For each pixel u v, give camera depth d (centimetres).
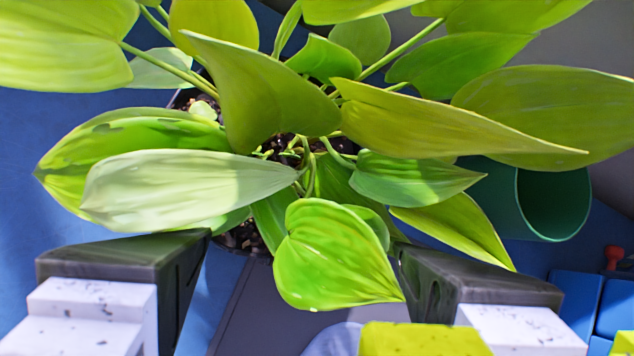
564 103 12.5
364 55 13.7
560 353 7.9
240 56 9.0
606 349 32.5
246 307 30.2
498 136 9.9
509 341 7.9
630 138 11.9
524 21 12.0
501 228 30.3
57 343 7.0
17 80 10.1
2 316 25.0
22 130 26.3
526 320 8.7
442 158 15.7
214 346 29.2
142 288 8.3
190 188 10.6
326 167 17.8
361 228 11.4
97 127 10.7
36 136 26.5
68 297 7.7
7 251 25.4
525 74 11.8
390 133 12.1
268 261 31.1
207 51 8.3
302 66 12.3
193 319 29.0
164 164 10.3
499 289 9.1
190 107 20.7
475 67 13.2
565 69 10.8
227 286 30.0
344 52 11.2
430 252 13.1
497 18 12.3
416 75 14.4
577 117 12.6
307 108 11.9
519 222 28.1
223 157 11.0
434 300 10.7
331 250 11.7
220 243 22.0
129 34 29.1
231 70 9.2
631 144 11.9
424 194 14.5
